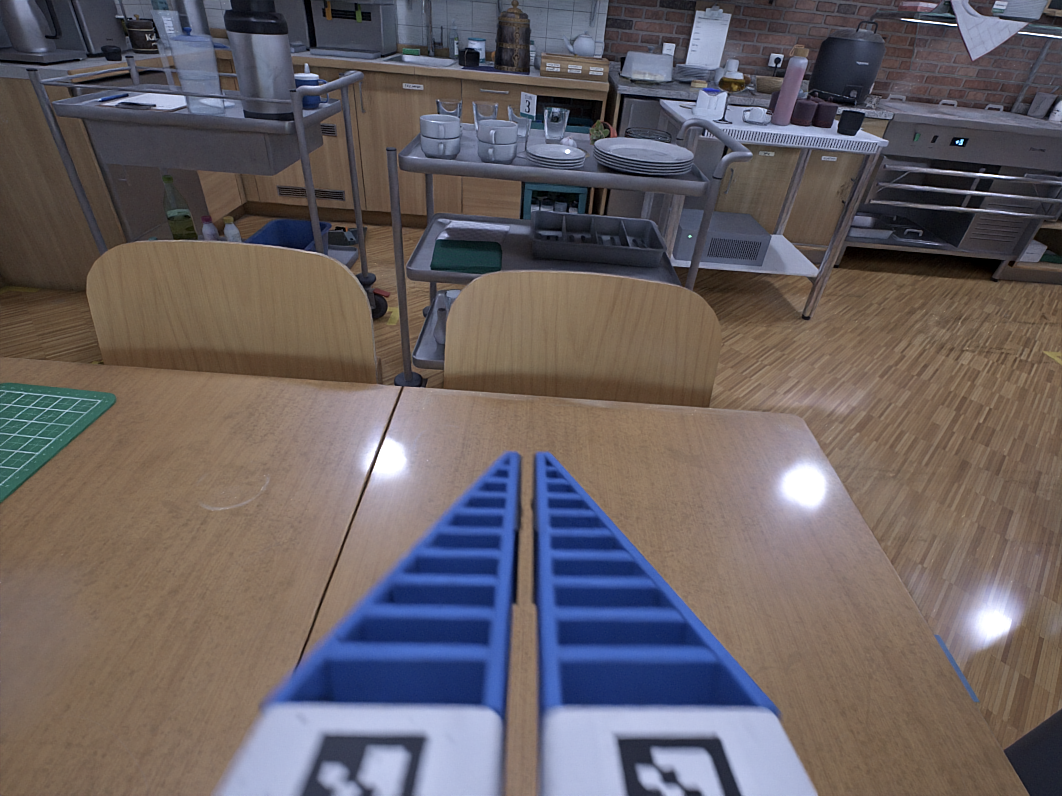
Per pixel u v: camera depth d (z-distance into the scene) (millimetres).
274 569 526
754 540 603
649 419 768
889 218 3696
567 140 1542
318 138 1945
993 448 1977
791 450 737
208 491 599
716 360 831
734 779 62
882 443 1950
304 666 78
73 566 511
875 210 3785
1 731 396
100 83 2045
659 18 3176
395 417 728
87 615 473
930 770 425
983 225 3230
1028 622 1383
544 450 698
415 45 3258
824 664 491
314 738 66
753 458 717
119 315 818
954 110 3115
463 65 2927
